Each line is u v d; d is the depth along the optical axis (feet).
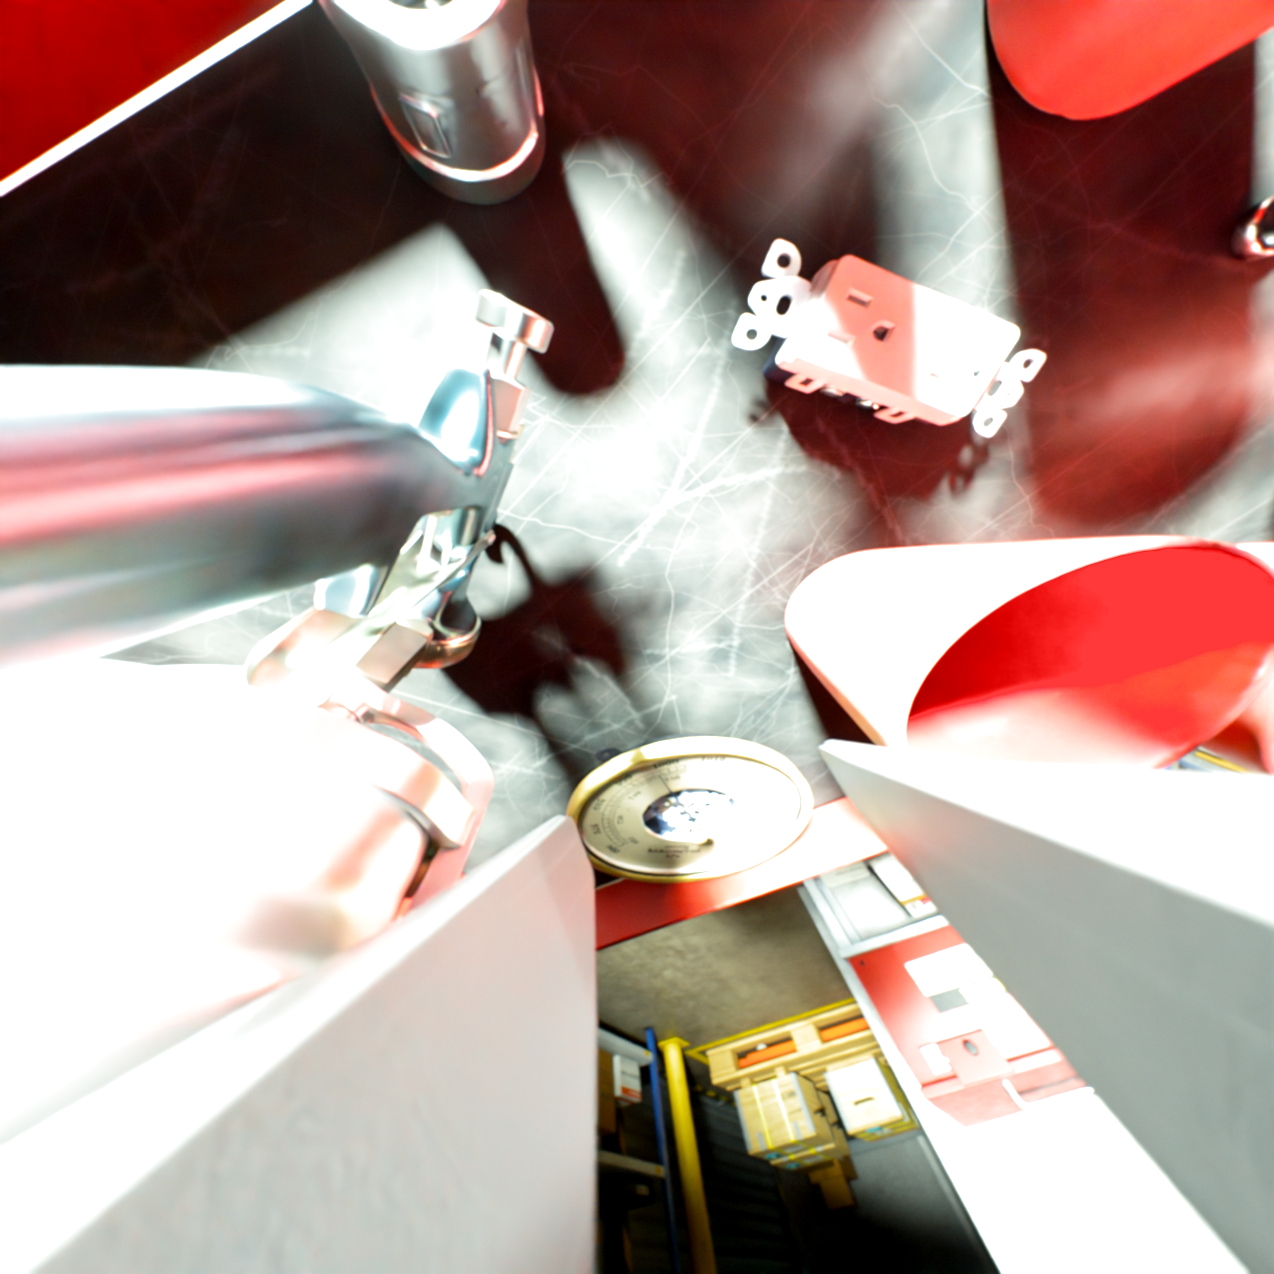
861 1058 7.391
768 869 0.761
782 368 0.441
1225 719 0.375
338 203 0.375
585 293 0.423
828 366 0.415
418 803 0.208
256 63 0.334
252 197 0.367
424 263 0.399
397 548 0.231
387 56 0.261
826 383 0.450
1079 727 0.449
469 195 0.372
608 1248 5.628
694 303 0.436
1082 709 0.456
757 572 0.585
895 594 0.376
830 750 0.182
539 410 0.466
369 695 0.310
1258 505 0.623
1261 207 0.439
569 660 0.618
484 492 0.330
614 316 0.434
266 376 0.426
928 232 0.430
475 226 0.391
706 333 0.449
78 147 0.344
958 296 0.459
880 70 0.373
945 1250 9.763
